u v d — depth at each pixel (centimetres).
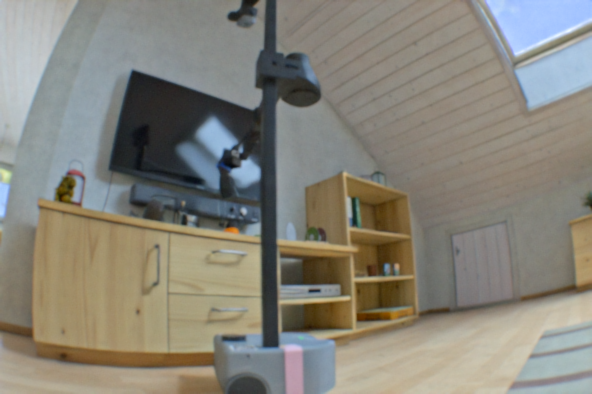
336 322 165.2
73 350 78.5
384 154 276.0
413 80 220.2
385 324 184.1
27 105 327.1
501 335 109.8
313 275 186.7
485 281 244.9
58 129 126.1
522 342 86.7
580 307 105.4
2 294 88.6
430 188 275.3
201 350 102.9
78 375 65.6
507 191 236.2
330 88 257.7
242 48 219.4
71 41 137.6
